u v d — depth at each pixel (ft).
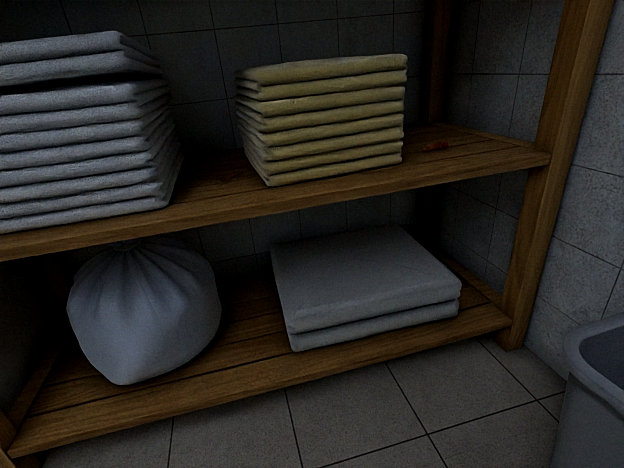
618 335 1.342
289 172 1.934
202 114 2.876
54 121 1.507
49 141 1.535
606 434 1.170
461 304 2.800
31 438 2.084
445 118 3.228
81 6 2.412
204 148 2.993
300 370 2.357
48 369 2.587
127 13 2.484
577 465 1.329
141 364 2.168
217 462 2.175
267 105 1.723
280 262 2.984
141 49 1.865
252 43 2.743
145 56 1.948
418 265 2.702
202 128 2.922
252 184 2.030
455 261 3.375
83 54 1.479
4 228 1.650
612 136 1.862
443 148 2.283
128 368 2.159
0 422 2.024
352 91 1.846
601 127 1.907
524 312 2.570
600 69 1.860
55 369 2.576
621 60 1.759
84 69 1.479
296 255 3.036
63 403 2.292
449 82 3.075
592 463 1.259
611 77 1.816
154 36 2.577
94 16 2.450
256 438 2.293
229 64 2.767
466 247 3.285
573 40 1.786
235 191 1.945
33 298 2.901
